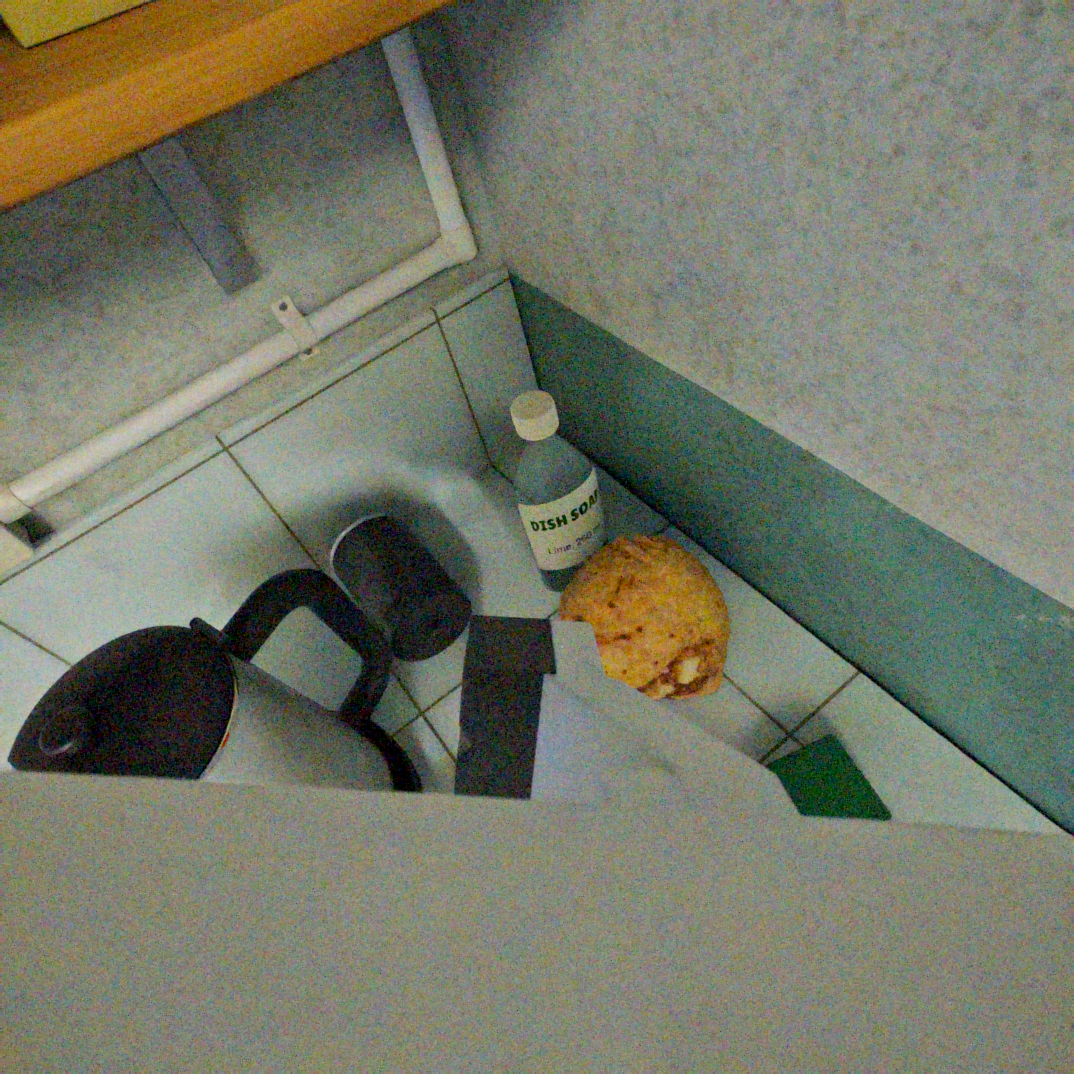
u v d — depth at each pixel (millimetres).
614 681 69
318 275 514
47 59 248
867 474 389
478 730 71
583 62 377
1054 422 282
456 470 698
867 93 264
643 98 357
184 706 348
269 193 463
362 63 451
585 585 488
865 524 417
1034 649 366
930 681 459
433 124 479
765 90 298
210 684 356
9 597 505
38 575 508
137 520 528
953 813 446
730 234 365
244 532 591
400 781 521
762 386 419
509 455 726
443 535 678
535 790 72
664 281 435
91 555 523
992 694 415
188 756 333
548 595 611
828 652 528
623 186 412
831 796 438
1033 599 346
